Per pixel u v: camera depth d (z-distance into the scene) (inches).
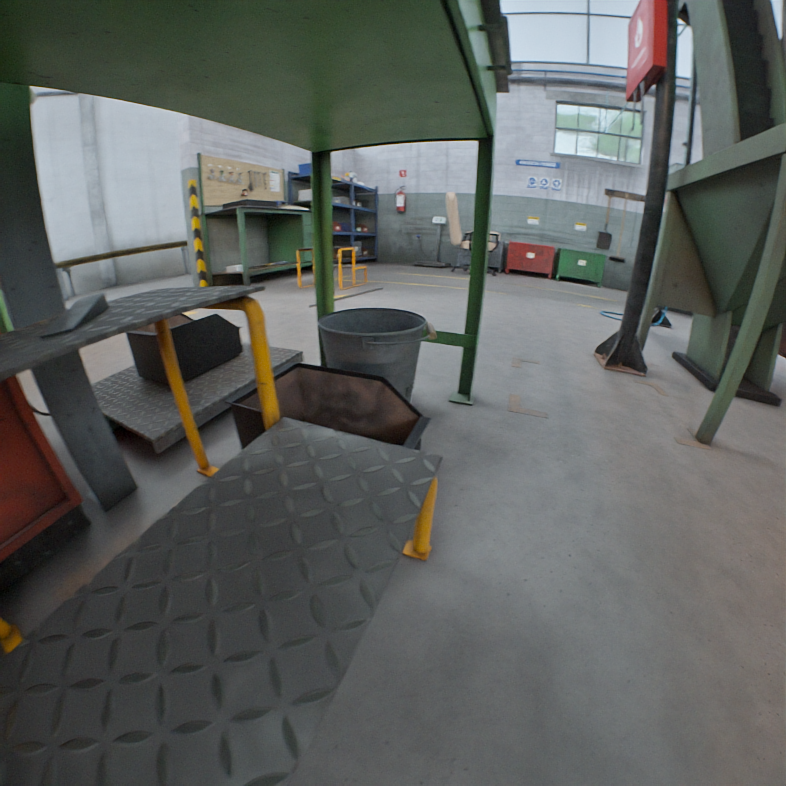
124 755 3.97
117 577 8.37
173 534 10.49
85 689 5.00
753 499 20.16
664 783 6.26
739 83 30.37
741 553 15.72
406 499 13.06
